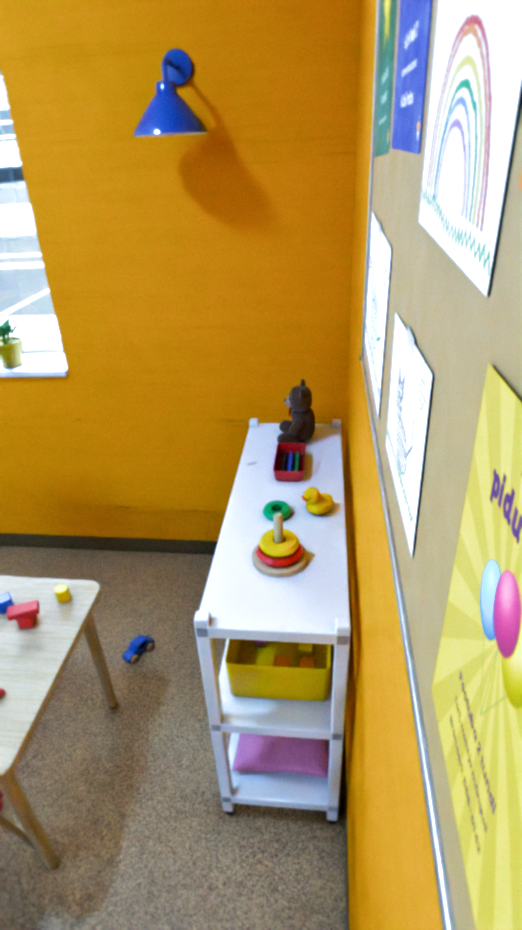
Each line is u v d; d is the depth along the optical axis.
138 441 2.210
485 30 0.236
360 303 1.300
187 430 2.159
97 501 2.394
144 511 2.394
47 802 1.540
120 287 1.891
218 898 1.320
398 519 0.507
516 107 0.198
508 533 0.202
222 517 2.364
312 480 1.570
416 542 0.409
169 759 1.643
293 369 1.979
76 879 1.366
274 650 1.454
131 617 2.161
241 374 2.011
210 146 1.636
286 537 1.252
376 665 0.793
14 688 1.275
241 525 1.399
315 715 1.282
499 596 0.210
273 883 1.344
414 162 0.440
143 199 1.734
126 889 1.344
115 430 2.195
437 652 0.327
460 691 0.264
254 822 1.474
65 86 1.591
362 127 1.295
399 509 0.501
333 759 1.297
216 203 1.718
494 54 0.224
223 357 1.985
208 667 1.167
